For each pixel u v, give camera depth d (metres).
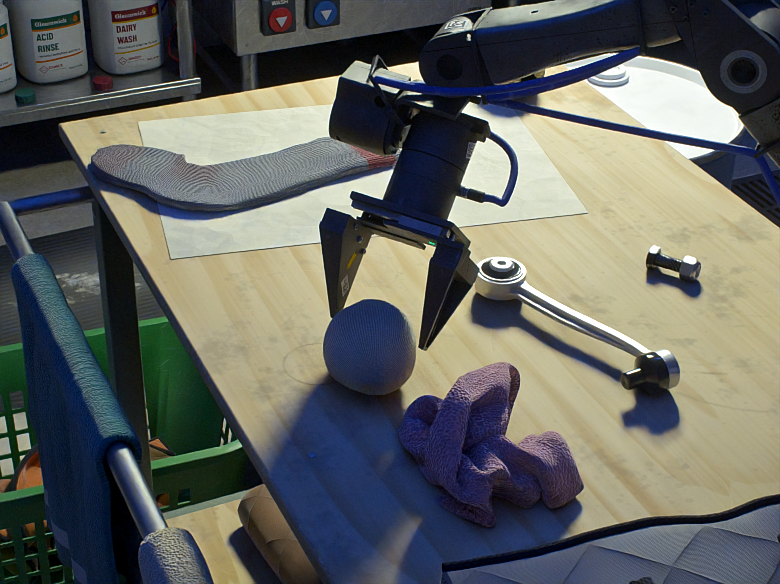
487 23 1.238
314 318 1.411
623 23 1.178
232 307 1.423
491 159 1.694
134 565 1.515
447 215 1.313
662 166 1.692
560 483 1.178
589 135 1.754
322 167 1.645
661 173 1.677
